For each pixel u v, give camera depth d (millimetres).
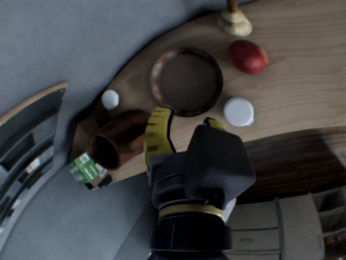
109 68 209
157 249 51
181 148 379
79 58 102
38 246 510
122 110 352
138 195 1460
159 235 54
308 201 917
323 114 119
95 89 269
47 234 614
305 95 127
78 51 81
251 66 124
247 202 1560
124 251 1173
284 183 1136
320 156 705
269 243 957
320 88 81
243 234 1207
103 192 1114
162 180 67
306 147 767
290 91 147
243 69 141
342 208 486
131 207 1354
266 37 76
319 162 746
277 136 881
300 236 762
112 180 682
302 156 845
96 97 323
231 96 226
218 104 252
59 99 159
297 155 873
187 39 155
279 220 1076
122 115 269
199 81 224
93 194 1028
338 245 442
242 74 180
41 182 571
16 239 334
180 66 210
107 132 224
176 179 61
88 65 143
